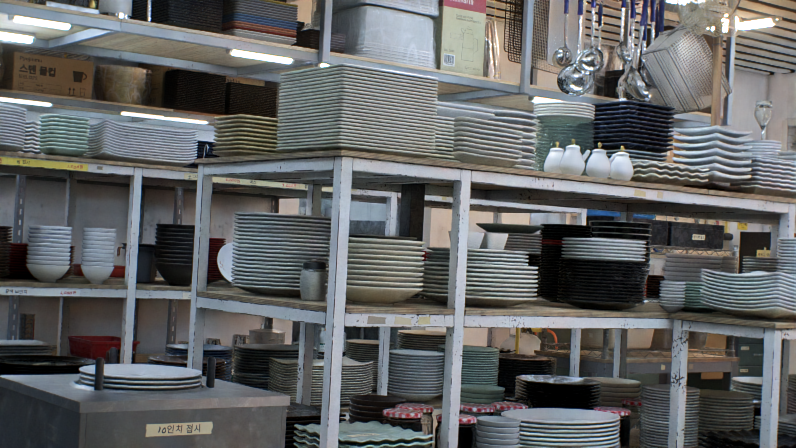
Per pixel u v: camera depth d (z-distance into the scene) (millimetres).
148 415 2485
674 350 3339
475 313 2963
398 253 2857
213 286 4571
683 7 5198
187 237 4376
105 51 4559
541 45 5515
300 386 3440
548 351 5721
